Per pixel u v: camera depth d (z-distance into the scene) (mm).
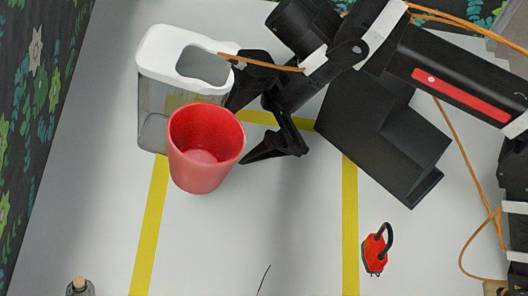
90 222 1065
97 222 1067
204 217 1104
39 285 995
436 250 1142
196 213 1106
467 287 1112
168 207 1103
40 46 961
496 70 779
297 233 1116
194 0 1380
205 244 1077
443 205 1196
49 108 1075
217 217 1108
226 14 1373
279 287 1057
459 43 1439
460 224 1180
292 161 1196
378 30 761
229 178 1154
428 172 1182
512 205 873
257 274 1063
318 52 827
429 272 1116
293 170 1185
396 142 1110
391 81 1053
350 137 1178
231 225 1104
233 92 929
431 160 1100
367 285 1084
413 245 1140
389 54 774
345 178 1194
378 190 1191
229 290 1040
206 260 1062
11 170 906
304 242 1109
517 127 774
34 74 951
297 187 1167
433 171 1208
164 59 996
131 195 1104
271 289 1053
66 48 1135
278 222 1122
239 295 1038
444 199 1204
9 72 830
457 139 870
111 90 1217
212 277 1047
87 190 1096
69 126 1159
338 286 1074
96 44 1272
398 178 1149
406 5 789
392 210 1172
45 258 1020
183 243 1072
